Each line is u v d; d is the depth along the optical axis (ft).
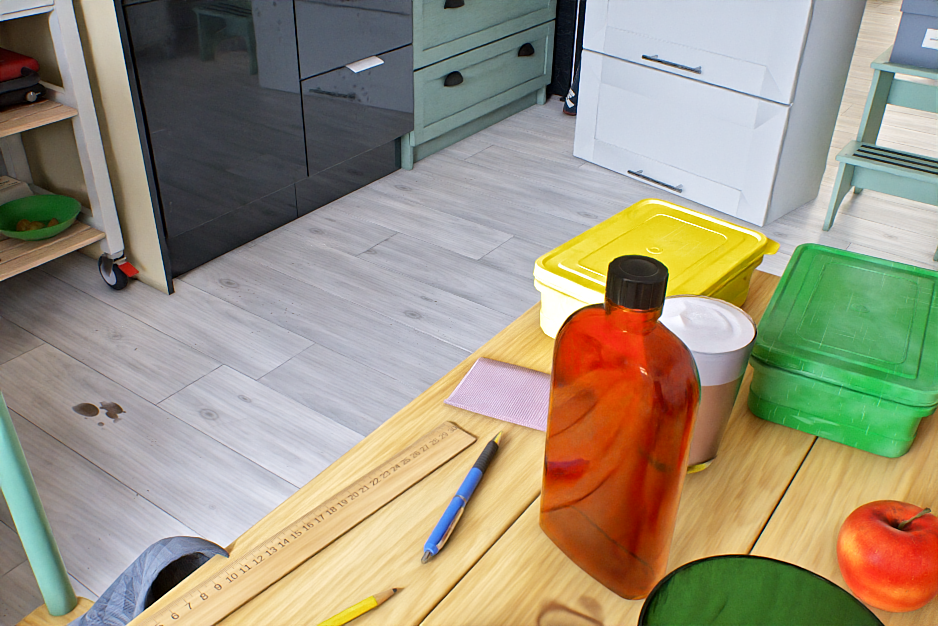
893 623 1.744
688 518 1.978
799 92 8.208
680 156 9.252
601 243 2.615
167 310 7.296
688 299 2.043
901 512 1.765
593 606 1.763
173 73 6.805
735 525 1.962
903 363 2.113
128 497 5.447
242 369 6.611
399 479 2.053
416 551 1.880
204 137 7.253
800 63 7.979
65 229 7.019
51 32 6.364
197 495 5.473
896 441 2.122
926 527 1.717
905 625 1.741
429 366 6.690
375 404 6.282
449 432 2.201
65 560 5.011
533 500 2.027
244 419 6.111
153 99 6.734
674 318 1.957
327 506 1.974
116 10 6.245
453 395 2.317
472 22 9.871
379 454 2.141
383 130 9.129
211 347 6.850
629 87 9.392
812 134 8.773
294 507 1.983
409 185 9.545
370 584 1.802
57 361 6.653
